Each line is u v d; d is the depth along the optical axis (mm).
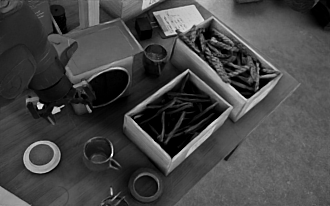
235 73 1199
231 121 1234
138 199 1002
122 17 1381
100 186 1023
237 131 1214
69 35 994
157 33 1423
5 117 1098
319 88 2378
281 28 2674
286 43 2585
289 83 1387
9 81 531
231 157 1958
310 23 2769
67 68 993
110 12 1420
